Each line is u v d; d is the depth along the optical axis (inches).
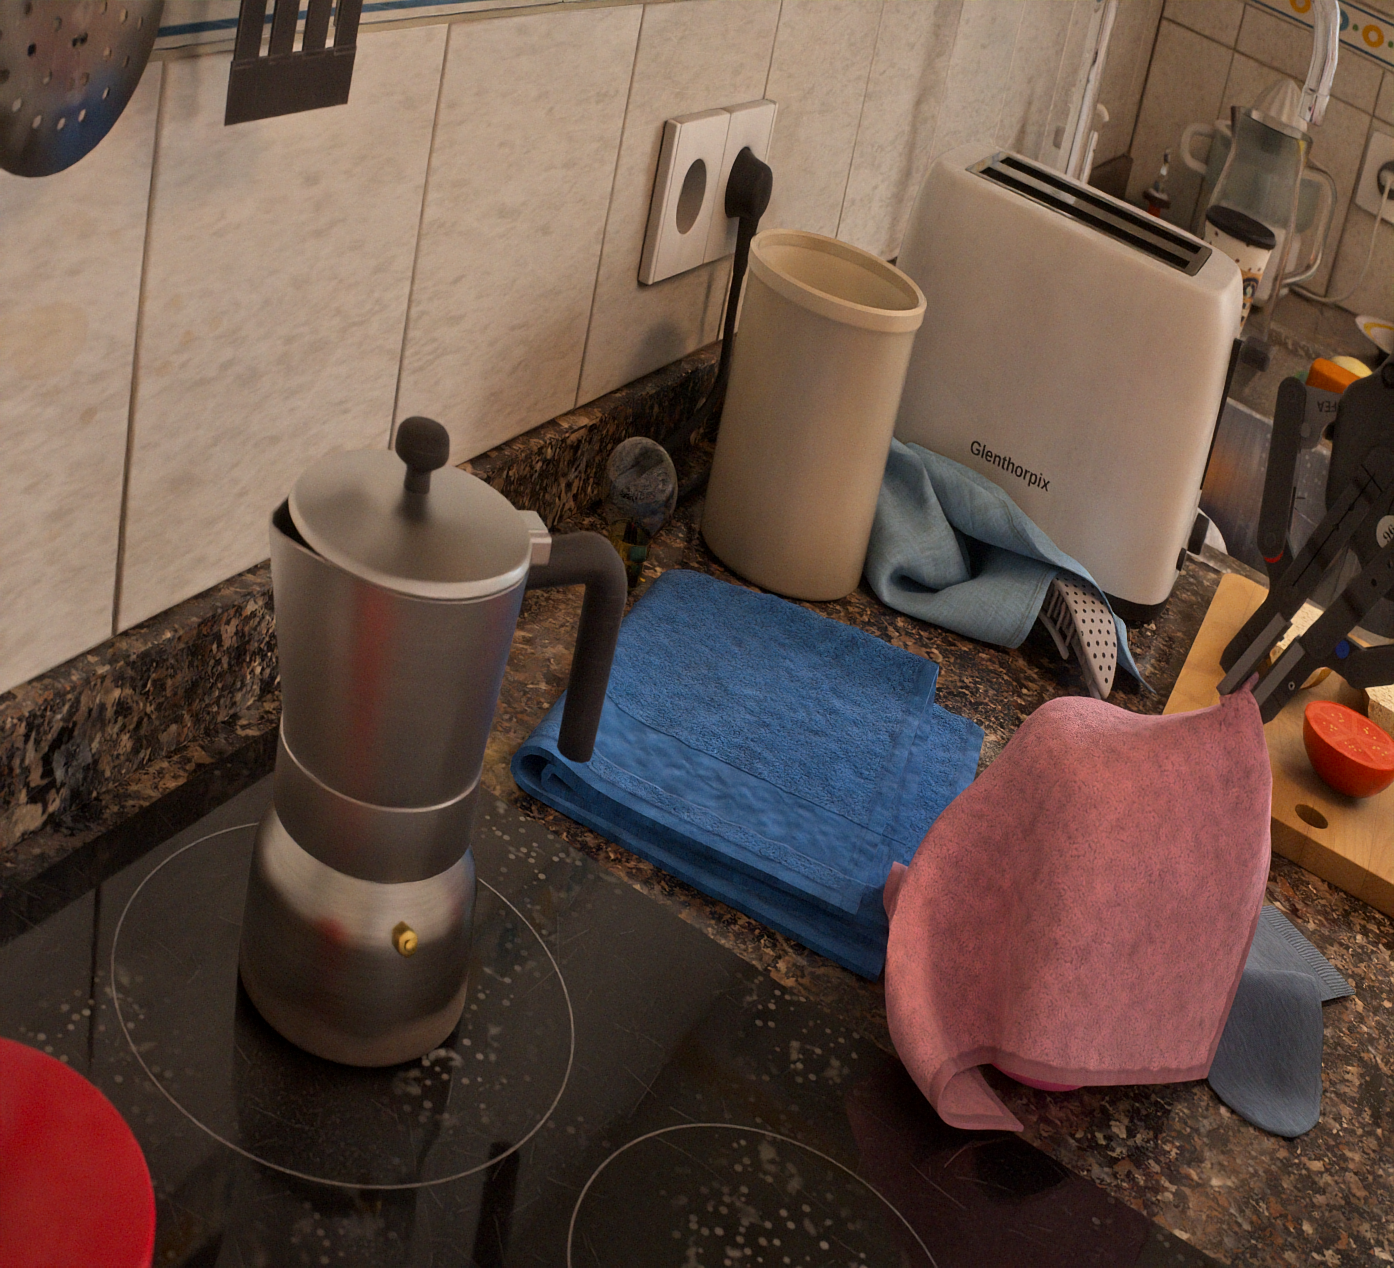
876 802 35.43
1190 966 29.40
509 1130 25.79
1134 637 47.16
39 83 22.18
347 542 23.52
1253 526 68.67
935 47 58.64
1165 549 46.81
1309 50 86.59
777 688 38.03
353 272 32.60
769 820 33.79
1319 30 56.13
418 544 23.76
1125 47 84.45
